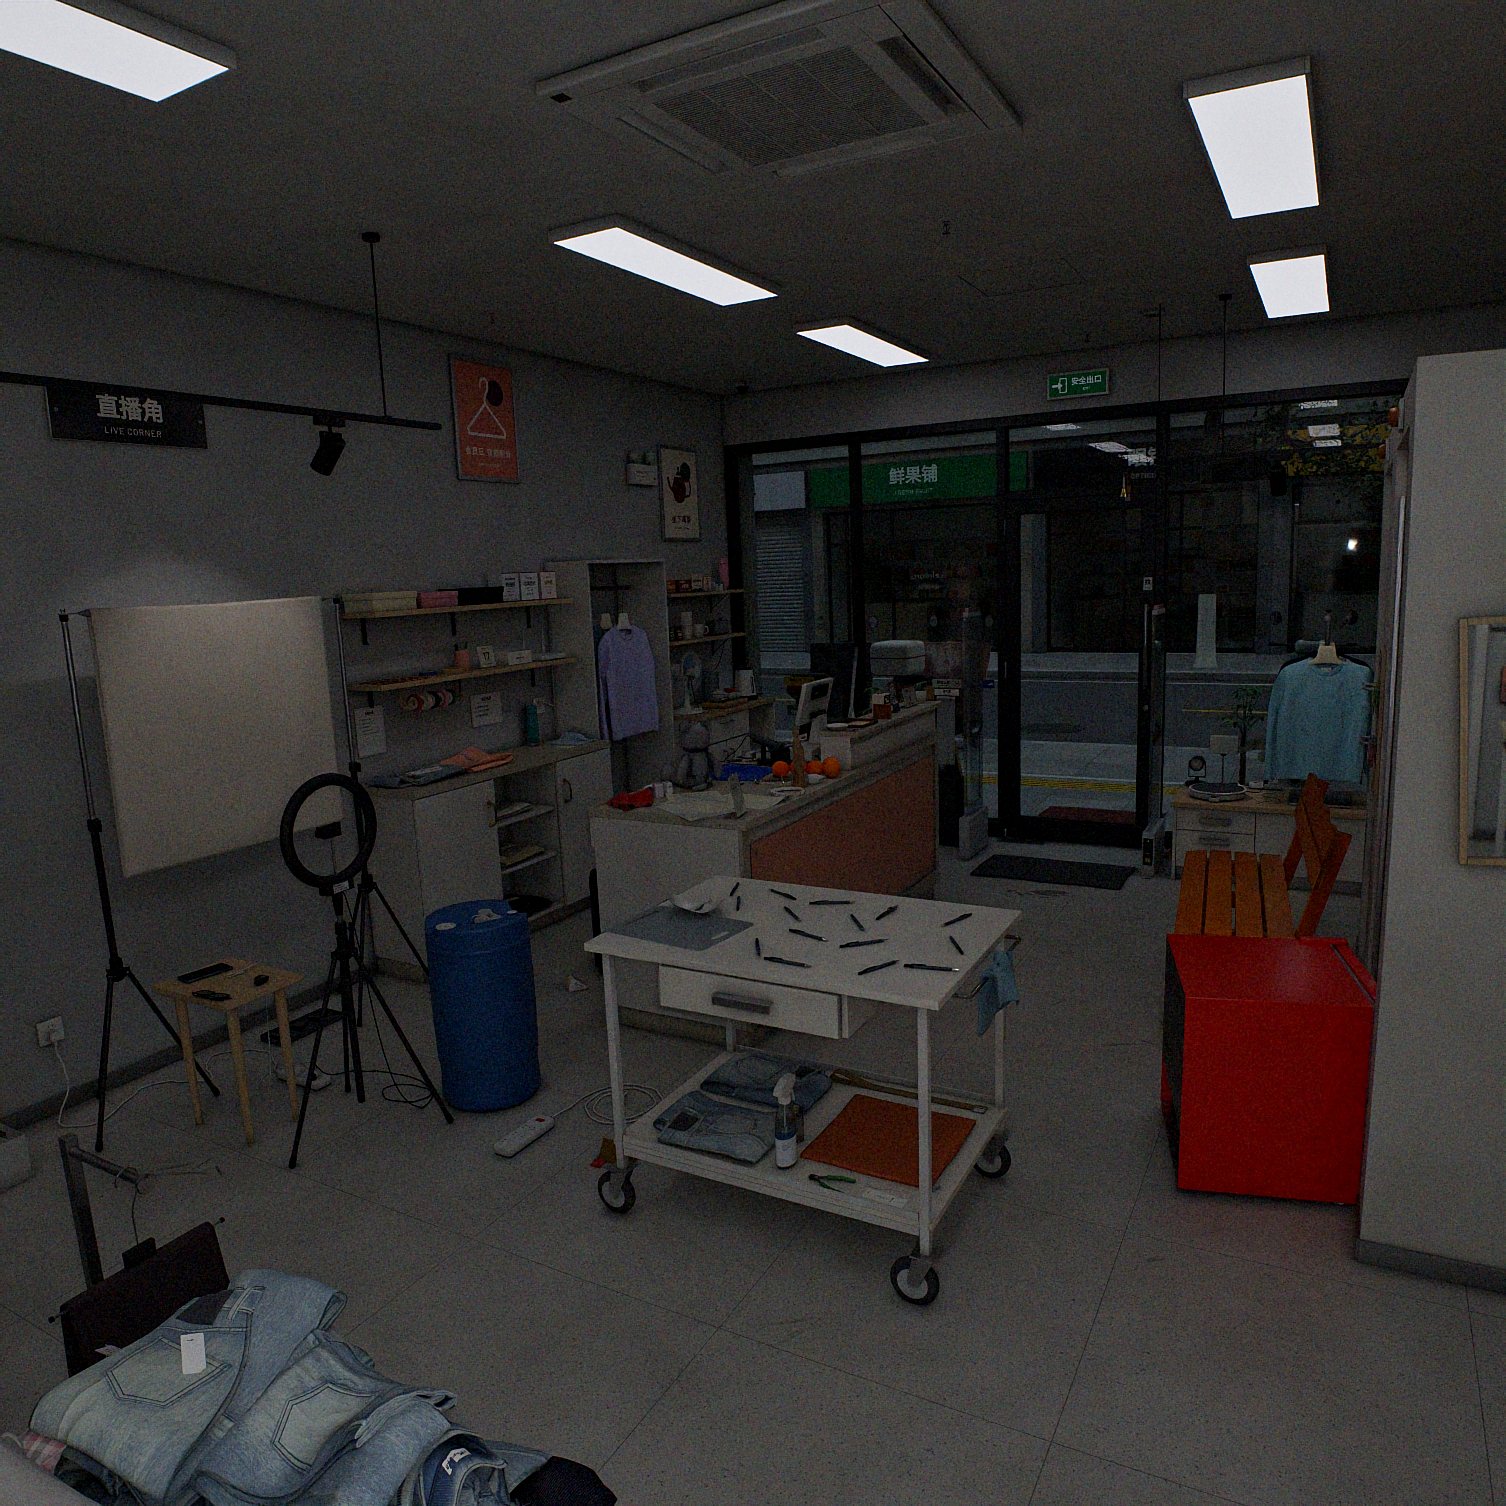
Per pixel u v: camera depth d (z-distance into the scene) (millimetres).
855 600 7228
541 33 2344
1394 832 2476
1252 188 3414
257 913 4433
